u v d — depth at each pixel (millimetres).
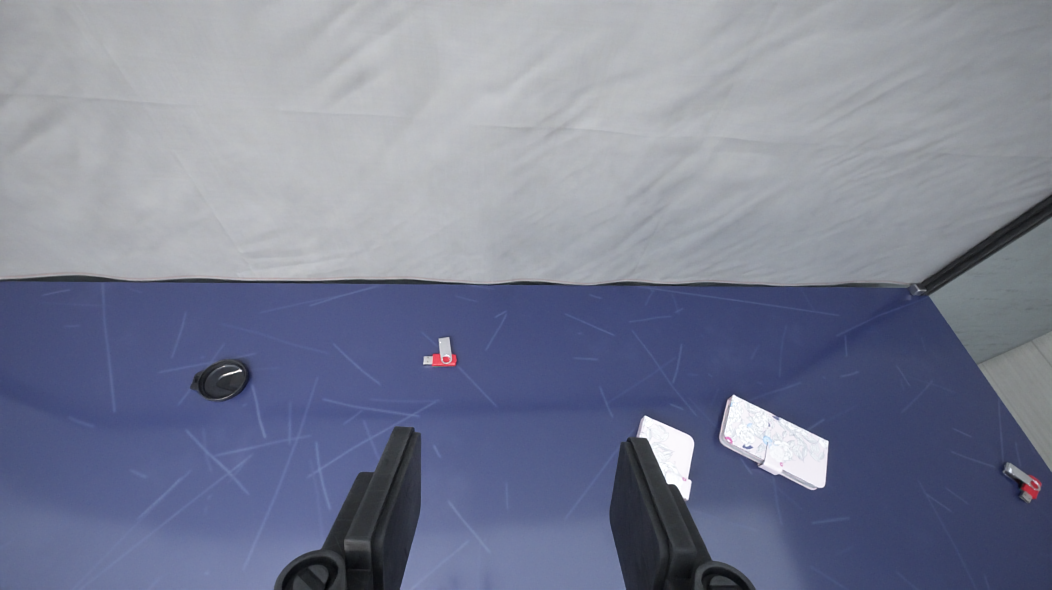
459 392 651
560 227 670
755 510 610
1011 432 735
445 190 588
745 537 589
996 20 457
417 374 658
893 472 668
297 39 417
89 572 482
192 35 405
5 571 474
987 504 658
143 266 661
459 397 647
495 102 484
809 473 630
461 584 519
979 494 666
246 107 467
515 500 578
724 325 783
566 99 492
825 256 784
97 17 389
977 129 573
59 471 531
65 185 529
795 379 739
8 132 467
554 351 710
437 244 678
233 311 677
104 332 633
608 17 424
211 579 492
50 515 506
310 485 557
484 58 444
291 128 494
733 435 648
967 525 636
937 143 587
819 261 796
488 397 652
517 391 664
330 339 672
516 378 675
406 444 116
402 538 109
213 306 678
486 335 710
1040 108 553
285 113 478
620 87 485
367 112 488
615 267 764
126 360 615
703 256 759
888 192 659
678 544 92
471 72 456
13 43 401
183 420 581
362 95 471
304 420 601
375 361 661
